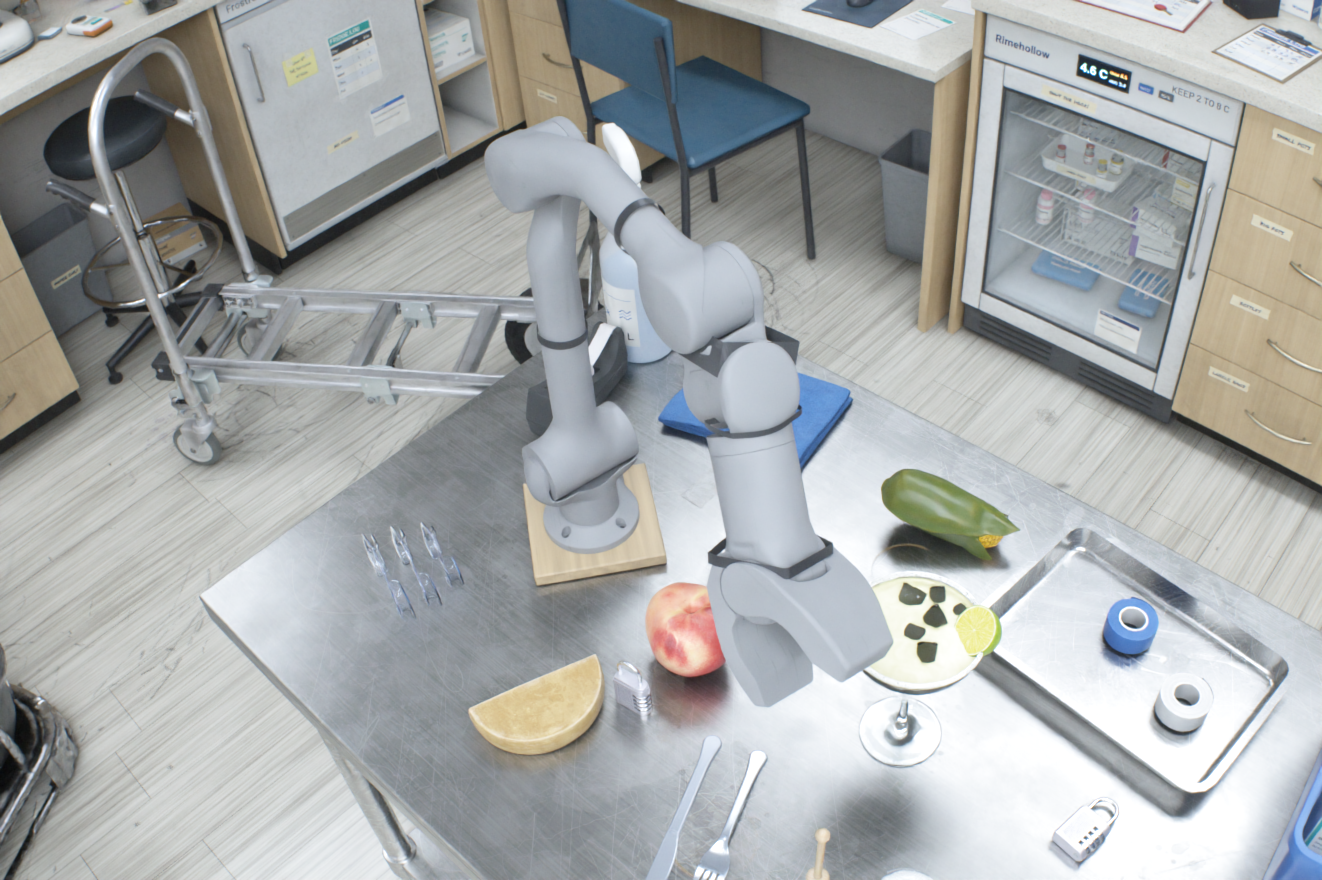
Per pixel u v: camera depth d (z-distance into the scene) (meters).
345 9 3.017
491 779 1.106
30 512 2.714
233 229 2.742
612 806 1.076
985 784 1.057
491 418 1.477
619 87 3.245
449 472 1.413
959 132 2.601
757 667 0.901
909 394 2.774
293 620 1.264
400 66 3.245
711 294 0.842
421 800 1.093
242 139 2.988
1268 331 2.237
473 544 1.327
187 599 2.480
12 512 2.719
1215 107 2.064
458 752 1.130
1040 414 2.691
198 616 2.443
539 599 1.262
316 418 2.878
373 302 2.771
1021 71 2.346
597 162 0.906
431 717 1.162
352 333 3.115
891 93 3.378
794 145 3.636
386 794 1.130
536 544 1.297
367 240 3.438
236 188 3.210
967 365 2.833
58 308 3.194
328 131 3.166
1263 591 2.260
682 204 2.771
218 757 2.180
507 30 3.474
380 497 1.391
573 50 2.774
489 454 1.430
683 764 1.103
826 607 0.853
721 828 1.051
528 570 1.293
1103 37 2.131
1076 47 2.215
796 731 1.119
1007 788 1.052
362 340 2.642
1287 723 1.061
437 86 3.392
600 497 1.257
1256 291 2.209
